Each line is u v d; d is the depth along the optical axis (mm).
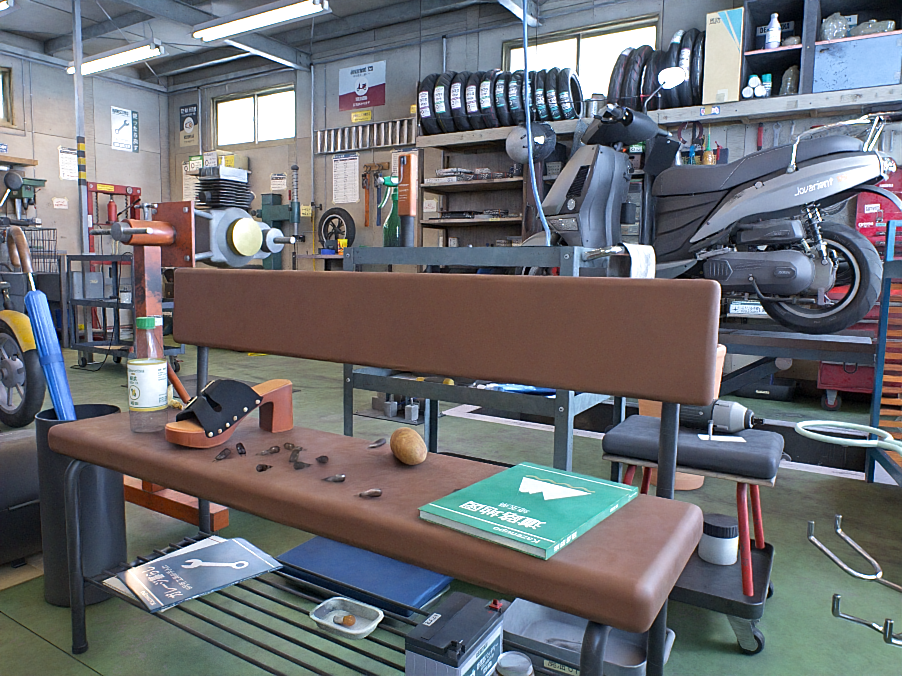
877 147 3657
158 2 4554
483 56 4926
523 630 1339
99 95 6334
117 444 1113
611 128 3085
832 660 1257
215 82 6527
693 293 854
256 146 6293
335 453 1073
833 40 3364
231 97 6489
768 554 1515
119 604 1426
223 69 6471
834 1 3522
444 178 4745
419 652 898
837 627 1375
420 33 4710
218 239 1849
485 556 725
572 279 945
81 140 4610
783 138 3904
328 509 849
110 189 6193
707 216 2862
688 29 4139
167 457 1042
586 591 661
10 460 1537
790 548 1768
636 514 825
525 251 1340
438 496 880
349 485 918
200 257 1792
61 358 1479
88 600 1416
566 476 934
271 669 975
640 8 4286
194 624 1353
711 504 2096
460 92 4536
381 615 1094
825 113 3748
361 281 1151
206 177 1889
